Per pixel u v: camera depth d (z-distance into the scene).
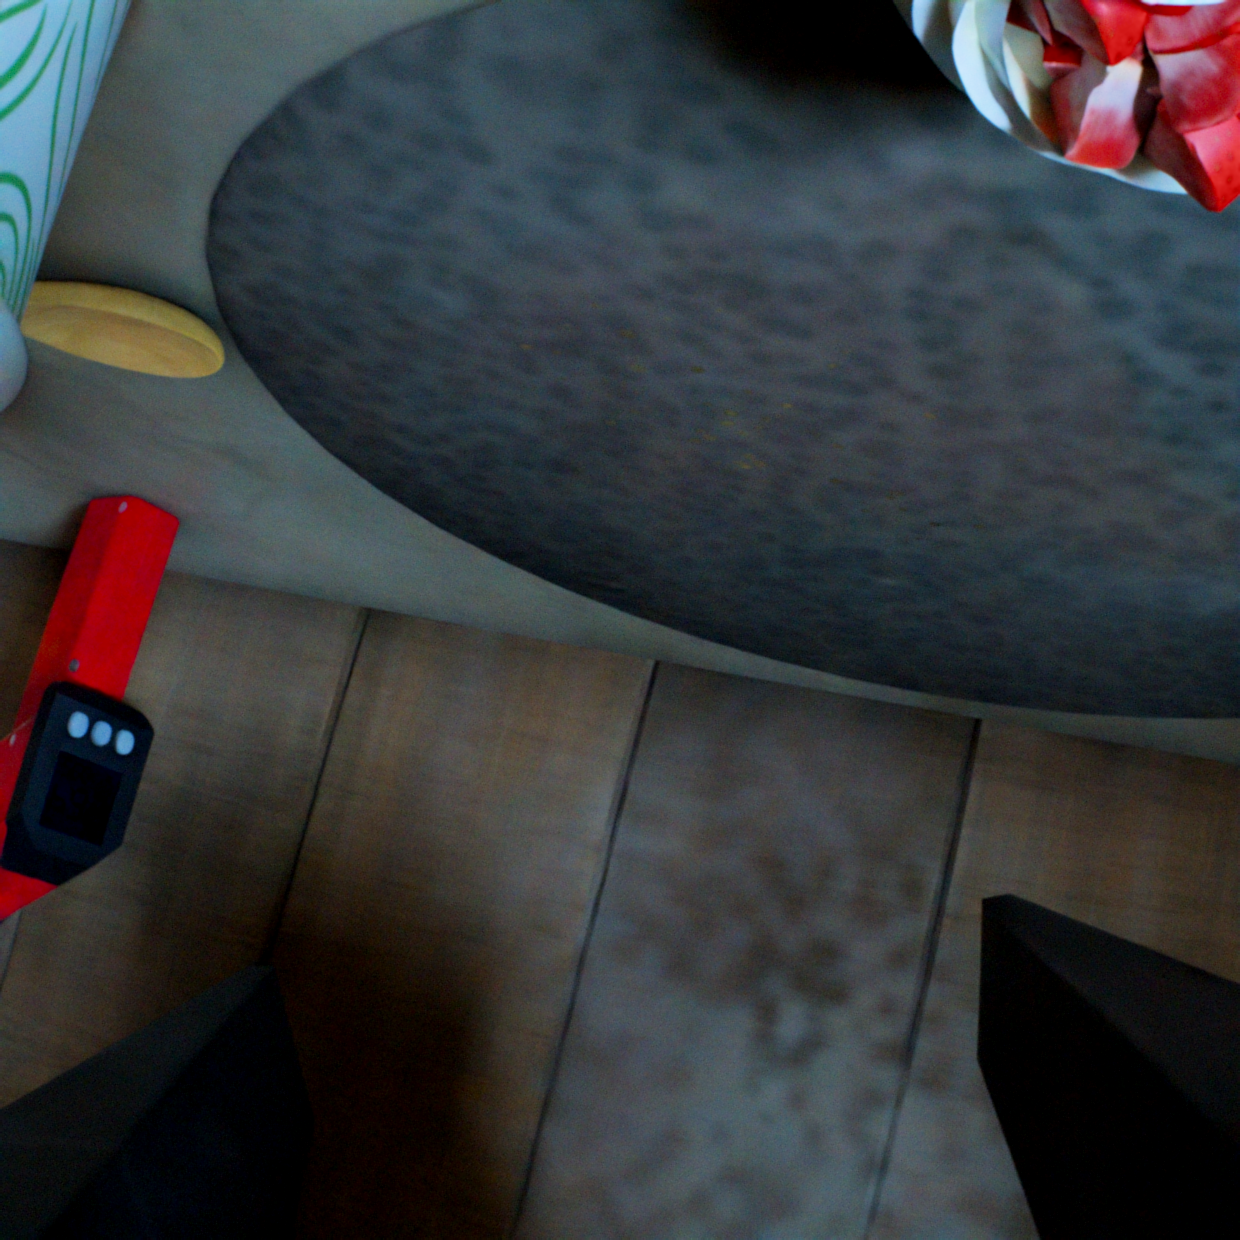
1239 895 0.548
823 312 0.299
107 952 0.645
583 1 0.221
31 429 0.527
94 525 0.589
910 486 0.374
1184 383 0.285
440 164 0.278
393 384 0.393
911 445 0.350
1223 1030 0.052
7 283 0.129
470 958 0.608
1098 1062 0.056
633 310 0.319
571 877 0.611
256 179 0.299
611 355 0.344
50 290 0.368
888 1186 0.542
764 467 0.387
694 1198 0.556
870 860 0.586
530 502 0.460
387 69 0.250
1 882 0.551
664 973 0.589
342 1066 0.604
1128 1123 0.053
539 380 0.368
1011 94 0.161
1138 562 0.381
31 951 0.654
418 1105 0.592
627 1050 0.582
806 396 0.339
